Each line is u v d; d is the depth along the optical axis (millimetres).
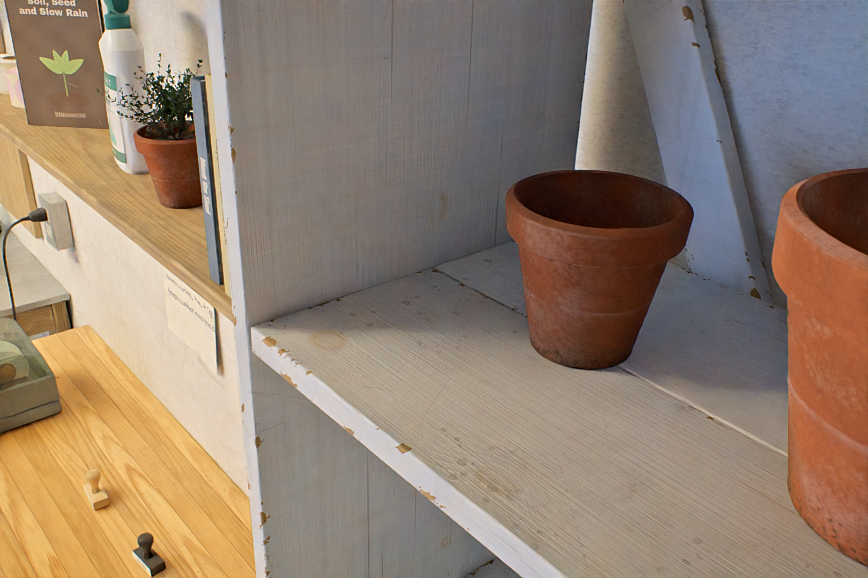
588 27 618
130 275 1714
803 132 538
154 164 1031
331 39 479
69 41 1316
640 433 427
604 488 387
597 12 637
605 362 478
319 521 624
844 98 512
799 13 519
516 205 451
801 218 319
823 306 303
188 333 1519
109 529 1438
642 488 388
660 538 359
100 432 1683
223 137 467
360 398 448
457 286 574
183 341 1572
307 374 470
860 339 292
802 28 521
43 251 2250
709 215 585
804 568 346
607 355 475
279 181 491
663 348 506
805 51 523
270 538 597
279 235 505
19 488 1526
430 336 510
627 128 645
